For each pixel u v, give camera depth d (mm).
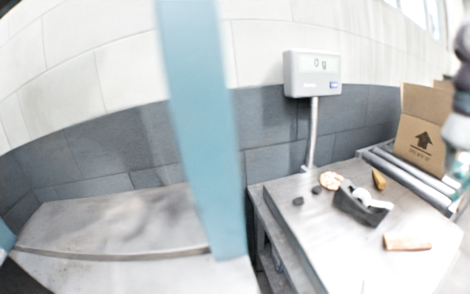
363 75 572
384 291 156
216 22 137
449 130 110
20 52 246
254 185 658
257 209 540
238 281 253
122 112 456
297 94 458
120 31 356
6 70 241
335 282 210
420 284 126
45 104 362
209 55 150
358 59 537
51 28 268
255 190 628
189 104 167
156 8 119
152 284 245
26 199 403
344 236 296
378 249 236
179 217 427
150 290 232
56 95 366
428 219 233
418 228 229
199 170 200
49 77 334
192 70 153
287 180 531
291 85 452
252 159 620
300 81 444
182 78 154
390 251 219
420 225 233
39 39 264
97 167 503
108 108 439
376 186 411
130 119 471
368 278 192
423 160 401
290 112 575
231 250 281
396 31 502
